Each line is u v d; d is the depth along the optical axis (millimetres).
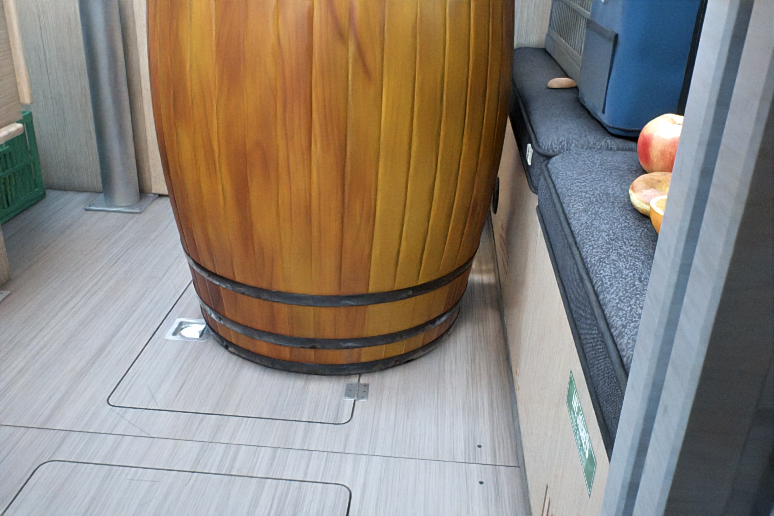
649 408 196
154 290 1530
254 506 989
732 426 164
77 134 1966
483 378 1286
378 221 1111
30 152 1906
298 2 968
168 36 1075
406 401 1216
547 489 860
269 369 1285
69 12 1832
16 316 1413
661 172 796
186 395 1207
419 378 1278
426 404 1211
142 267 1624
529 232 1163
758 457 179
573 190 853
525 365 1108
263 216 1105
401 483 1041
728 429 165
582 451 692
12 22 1364
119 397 1195
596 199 805
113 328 1387
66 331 1371
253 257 1154
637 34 976
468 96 1097
